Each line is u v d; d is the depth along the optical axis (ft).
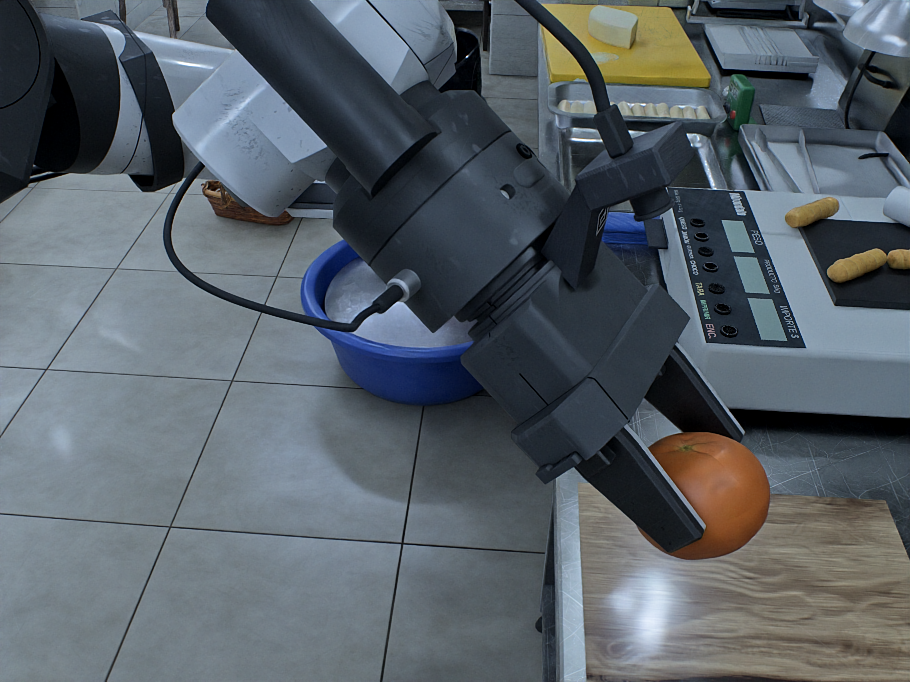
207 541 6.463
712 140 5.383
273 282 9.199
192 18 16.172
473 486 6.940
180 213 10.336
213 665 5.652
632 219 4.090
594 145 5.264
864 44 4.000
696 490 1.283
